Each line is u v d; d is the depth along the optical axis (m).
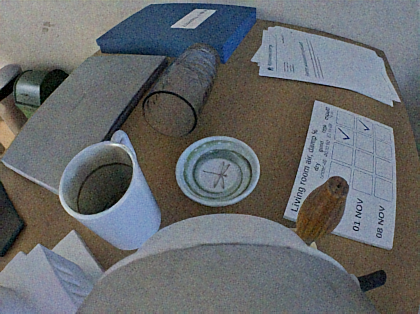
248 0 0.572
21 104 1.012
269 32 0.528
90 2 0.715
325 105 0.357
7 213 0.274
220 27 0.466
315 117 0.343
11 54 1.150
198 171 0.300
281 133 0.337
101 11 0.742
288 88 0.397
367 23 0.472
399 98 0.375
